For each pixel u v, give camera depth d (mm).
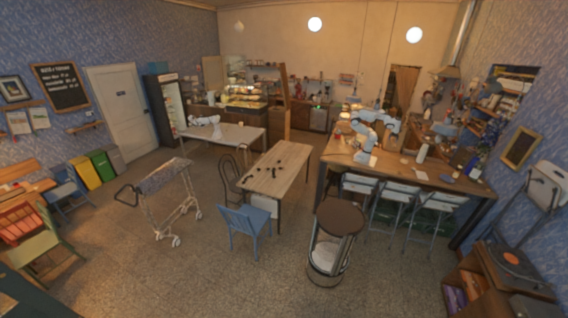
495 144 1823
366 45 4512
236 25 4322
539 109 1479
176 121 4802
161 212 2876
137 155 4301
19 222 1979
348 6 4238
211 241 2474
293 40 5139
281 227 2725
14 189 2065
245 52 5843
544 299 1039
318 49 5013
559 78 1329
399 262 2192
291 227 2727
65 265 1994
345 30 4529
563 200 1101
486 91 1913
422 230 2576
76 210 2790
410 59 4265
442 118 3557
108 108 3494
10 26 2095
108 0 3028
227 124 4172
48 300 1213
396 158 2486
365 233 2607
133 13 3477
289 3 4690
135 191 1758
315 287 1976
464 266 1633
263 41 5464
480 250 1403
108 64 3328
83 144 3238
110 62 3351
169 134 4535
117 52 3417
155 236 2478
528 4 1723
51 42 2508
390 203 2770
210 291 1907
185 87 5254
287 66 5577
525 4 1763
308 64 5318
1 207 1845
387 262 2202
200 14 5012
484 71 2381
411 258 2228
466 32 2875
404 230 2621
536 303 980
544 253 1204
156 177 2174
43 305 1185
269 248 2418
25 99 2385
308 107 5325
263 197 2725
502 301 1090
